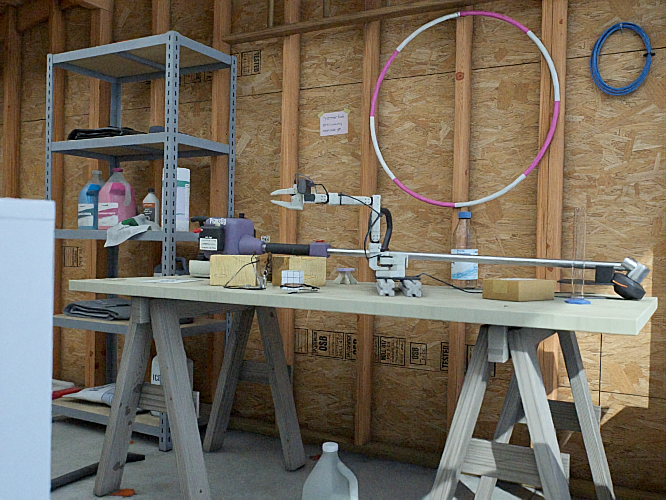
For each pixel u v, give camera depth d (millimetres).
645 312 1538
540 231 2356
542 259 1973
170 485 2321
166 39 2682
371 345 2768
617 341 2312
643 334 2270
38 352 932
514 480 1602
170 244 2679
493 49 2528
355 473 2487
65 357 3756
